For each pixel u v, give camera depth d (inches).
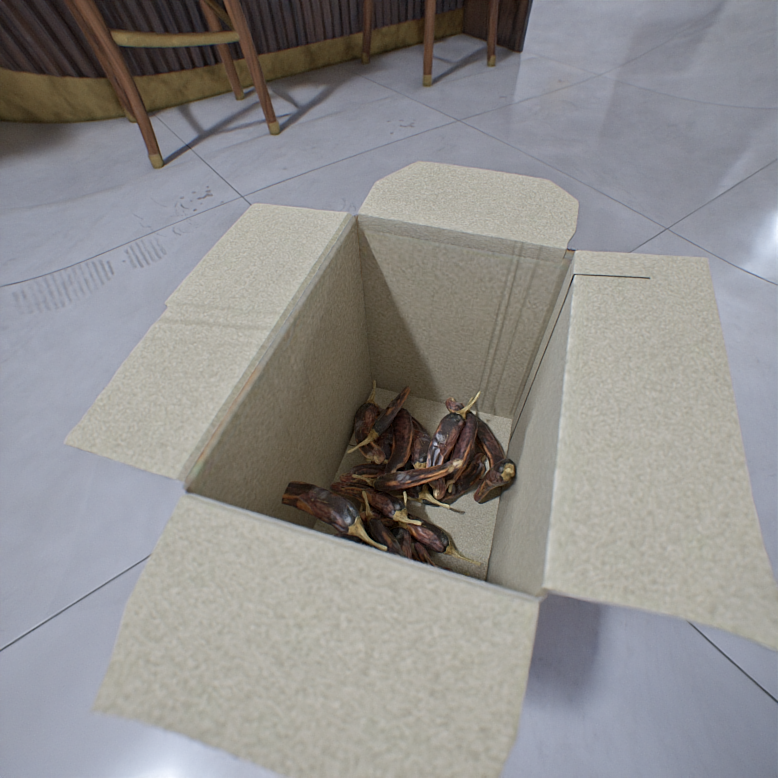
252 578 8.45
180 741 14.90
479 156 39.44
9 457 21.41
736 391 23.79
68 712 15.61
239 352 11.80
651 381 10.66
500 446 21.53
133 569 18.22
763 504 19.88
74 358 25.29
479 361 19.84
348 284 16.60
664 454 9.45
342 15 52.22
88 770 14.86
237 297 13.17
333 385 17.60
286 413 13.83
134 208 34.90
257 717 7.24
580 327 12.19
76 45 41.74
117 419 10.66
